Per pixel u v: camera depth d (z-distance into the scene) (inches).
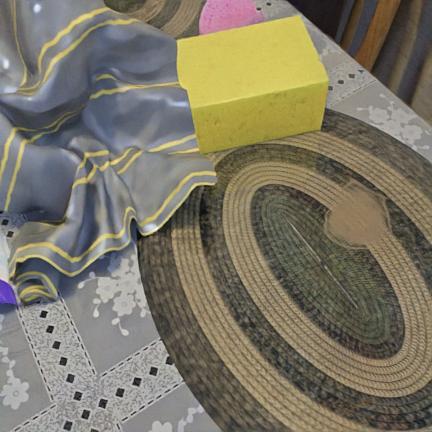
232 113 22.07
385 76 47.50
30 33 19.78
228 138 22.77
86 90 21.09
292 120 22.63
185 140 22.38
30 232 20.92
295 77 22.01
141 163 21.85
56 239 19.18
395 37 45.27
